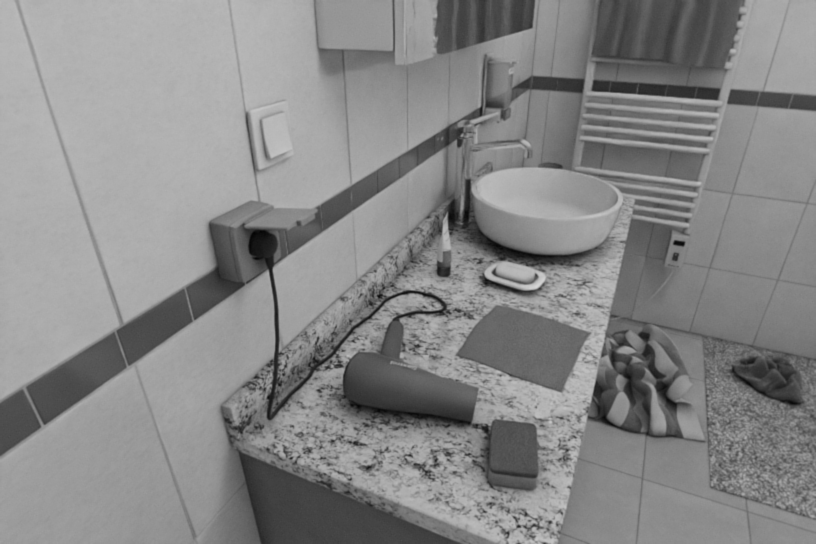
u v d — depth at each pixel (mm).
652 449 1752
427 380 790
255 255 692
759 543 1446
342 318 1004
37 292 482
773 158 1904
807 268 2018
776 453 1722
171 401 667
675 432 1800
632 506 1560
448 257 1178
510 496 685
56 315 504
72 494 559
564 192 1480
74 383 536
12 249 454
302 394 860
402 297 1125
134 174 552
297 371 892
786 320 2138
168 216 605
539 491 691
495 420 762
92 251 525
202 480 754
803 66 1746
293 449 758
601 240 1251
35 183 461
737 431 1811
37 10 434
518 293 1136
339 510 766
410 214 1264
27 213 460
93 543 597
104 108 507
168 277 623
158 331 625
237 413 763
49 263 487
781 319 2145
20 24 424
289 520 846
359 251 1060
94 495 585
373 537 760
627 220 1481
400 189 1182
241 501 855
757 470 1663
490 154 1805
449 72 1311
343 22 760
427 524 672
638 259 2292
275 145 727
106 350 564
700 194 1985
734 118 1901
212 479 774
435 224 1375
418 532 706
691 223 2045
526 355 944
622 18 1815
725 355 2185
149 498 665
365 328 1025
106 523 609
